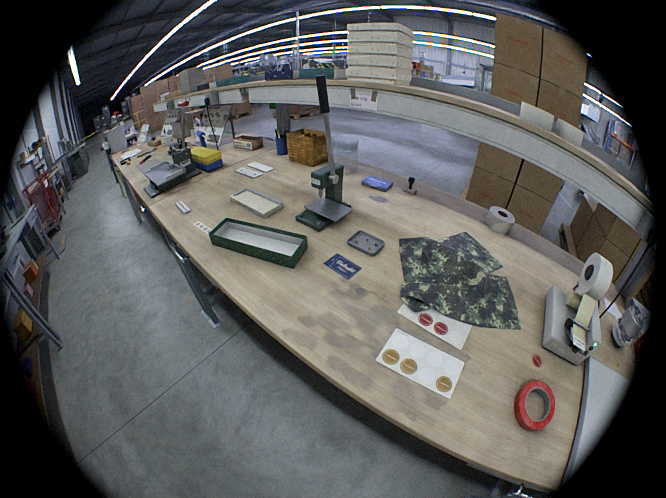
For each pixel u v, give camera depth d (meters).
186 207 0.878
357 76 0.712
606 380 0.270
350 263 0.654
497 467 0.249
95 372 1.084
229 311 1.602
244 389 1.202
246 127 5.706
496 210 0.781
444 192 0.975
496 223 0.755
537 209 1.699
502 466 0.247
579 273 0.597
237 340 1.439
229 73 5.812
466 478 0.749
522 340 0.449
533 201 1.697
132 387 1.087
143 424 0.926
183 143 1.069
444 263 0.630
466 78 11.994
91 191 3.620
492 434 0.305
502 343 0.452
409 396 0.392
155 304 1.606
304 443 0.992
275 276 0.621
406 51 0.610
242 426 1.038
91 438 0.709
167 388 1.138
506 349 0.439
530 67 1.065
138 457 0.753
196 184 1.056
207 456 0.877
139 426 0.908
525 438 0.275
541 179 1.541
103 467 0.595
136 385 1.105
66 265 1.891
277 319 0.526
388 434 1.016
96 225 2.522
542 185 1.559
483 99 0.635
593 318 0.337
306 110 6.149
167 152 1.586
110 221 2.566
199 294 1.311
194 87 1.404
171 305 1.611
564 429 0.251
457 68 12.117
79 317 1.400
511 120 0.461
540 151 0.448
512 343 0.448
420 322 0.513
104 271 1.847
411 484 0.788
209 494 0.707
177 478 0.733
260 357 1.361
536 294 0.548
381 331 0.502
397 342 0.480
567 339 0.374
